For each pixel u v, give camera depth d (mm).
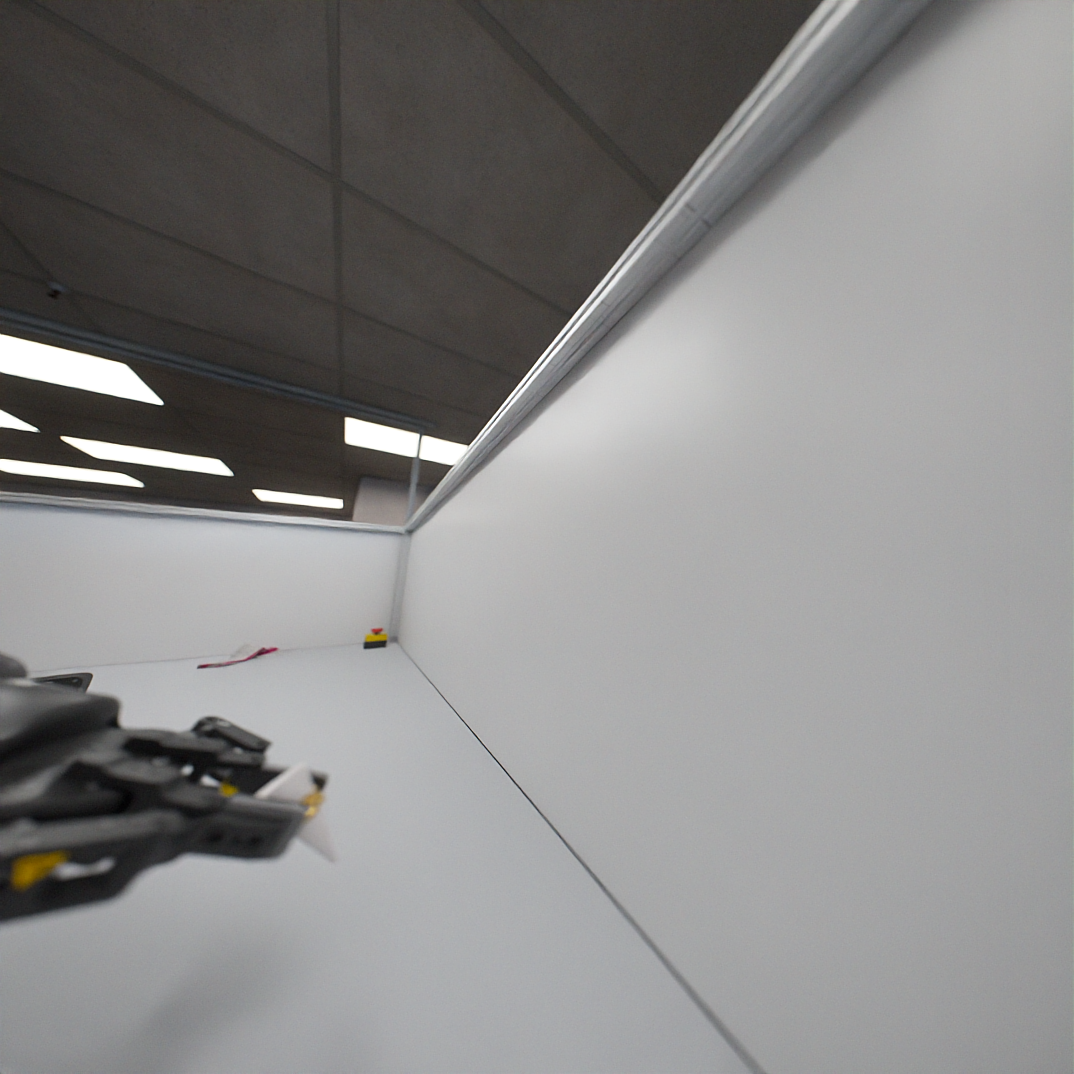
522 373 2157
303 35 836
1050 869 80
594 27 828
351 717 463
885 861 103
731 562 162
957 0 124
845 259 141
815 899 116
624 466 245
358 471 3901
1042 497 90
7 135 1012
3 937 171
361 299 1596
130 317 1686
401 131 1013
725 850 143
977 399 103
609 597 235
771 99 156
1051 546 88
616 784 201
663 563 198
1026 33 107
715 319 196
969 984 87
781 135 168
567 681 261
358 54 866
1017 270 100
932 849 96
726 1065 123
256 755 171
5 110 960
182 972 155
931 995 92
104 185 1139
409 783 304
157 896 193
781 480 149
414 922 177
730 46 860
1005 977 83
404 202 1198
